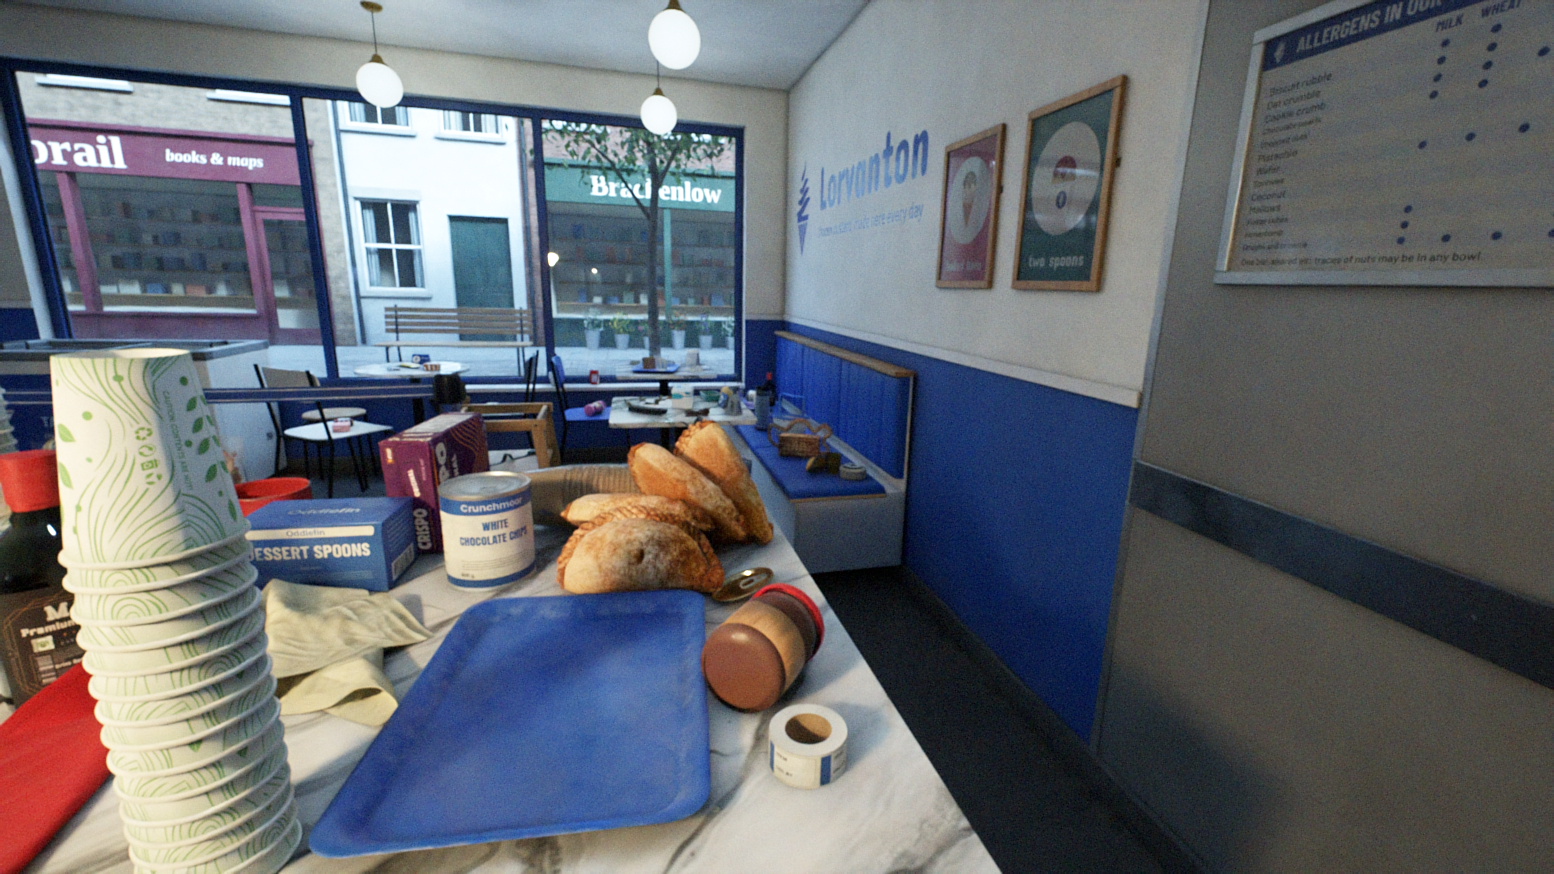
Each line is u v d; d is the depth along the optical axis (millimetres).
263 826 415
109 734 373
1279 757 1248
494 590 813
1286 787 1236
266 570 771
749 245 4713
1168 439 1477
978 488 2281
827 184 3795
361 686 578
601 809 481
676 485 908
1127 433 1597
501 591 813
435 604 776
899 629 2542
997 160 2072
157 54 3611
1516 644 899
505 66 4065
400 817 468
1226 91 1309
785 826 474
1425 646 1012
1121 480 1621
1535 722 892
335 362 4281
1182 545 1450
